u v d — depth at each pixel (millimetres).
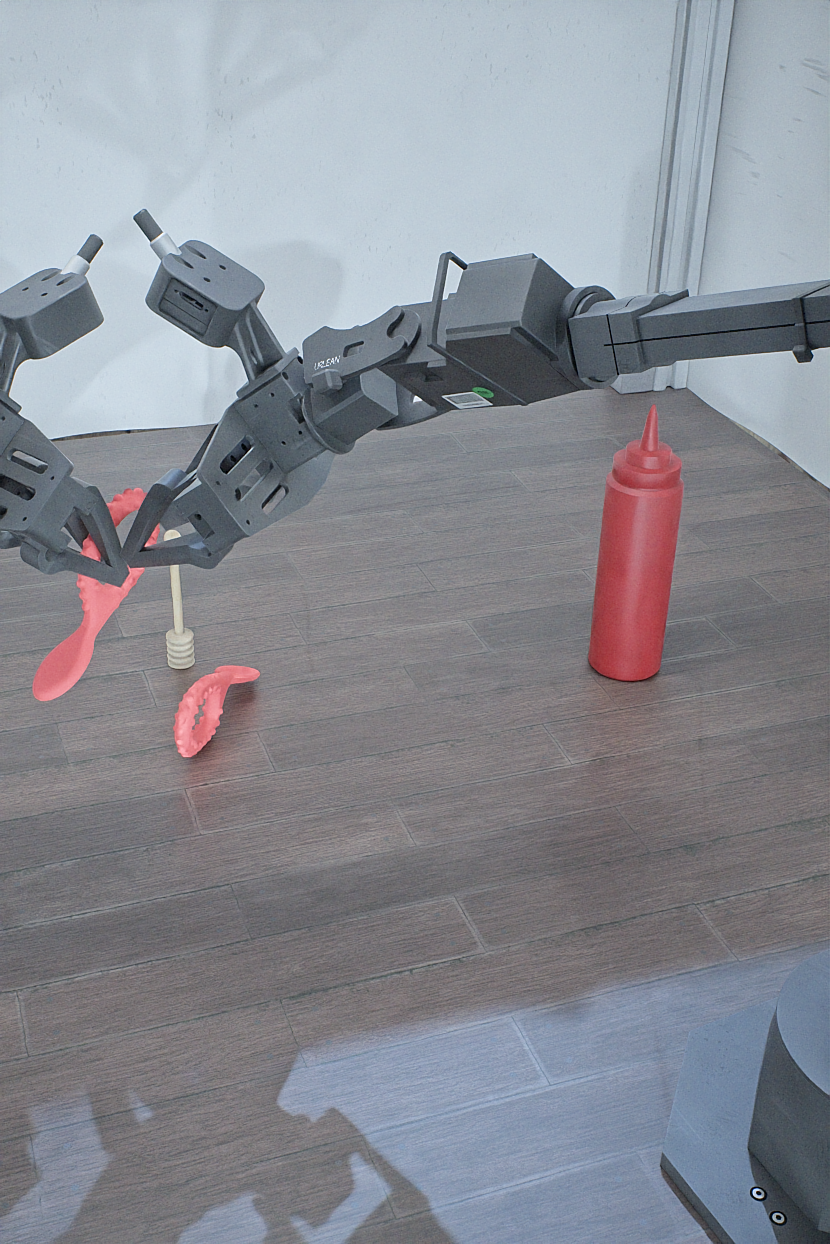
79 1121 743
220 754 1019
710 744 1046
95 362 1461
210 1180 714
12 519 748
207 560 787
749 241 1492
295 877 909
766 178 1451
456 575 1253
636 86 1501
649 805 982
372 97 1416
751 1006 825
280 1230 691
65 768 1000
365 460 1453
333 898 893
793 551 1309
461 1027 805
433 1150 733
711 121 1501
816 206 1386
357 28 1381
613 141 1521
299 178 1435
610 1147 738
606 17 1456
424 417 767
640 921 883
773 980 843
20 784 983
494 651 1147
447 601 1214
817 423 1430
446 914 884
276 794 981
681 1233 696
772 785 1005
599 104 1497
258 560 1266
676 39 1484
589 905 894
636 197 1560
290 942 859
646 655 1103
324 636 1160
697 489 1416
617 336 636
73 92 1333
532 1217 701
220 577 1238
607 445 1502
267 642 1149
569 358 657
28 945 851
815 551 1310
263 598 1209
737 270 1517
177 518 869
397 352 717
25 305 770
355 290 1504
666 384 1646
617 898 901
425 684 1103
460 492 1396
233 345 757
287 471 786
